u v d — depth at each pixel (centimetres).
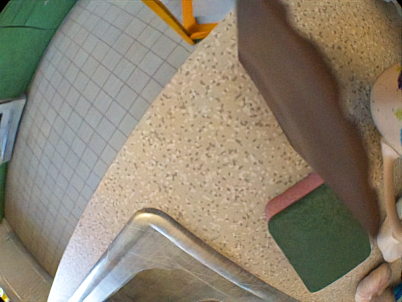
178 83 15.8
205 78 15.5
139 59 104.2
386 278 13.2
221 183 17.0
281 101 8.9
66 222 137.1
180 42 99.6
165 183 17.7
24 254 148.0
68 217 135.3
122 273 20.8
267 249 17.8
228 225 17.7
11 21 49.6
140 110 110.0
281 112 10.8
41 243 152.8
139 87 107.5
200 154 16.8
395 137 9.3
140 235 19.0
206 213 17.8
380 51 12.3
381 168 14.7
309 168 15.8
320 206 13.0
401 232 7.1
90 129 116.7
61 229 140.2
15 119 114.5
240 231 17.7
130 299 45.7
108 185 18.6
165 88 16.1
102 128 115.4
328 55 13.6
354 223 12.9
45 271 163.1
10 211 155.8
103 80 109.3
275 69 6.3
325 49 13.6
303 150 10.5
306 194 13.7
